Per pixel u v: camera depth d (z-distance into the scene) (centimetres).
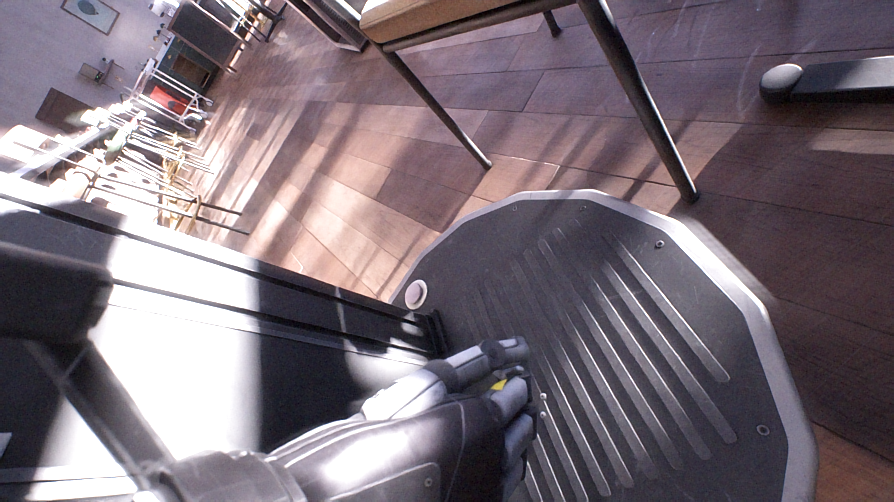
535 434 17.7
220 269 30.3
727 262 51.4
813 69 49.4
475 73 111.9
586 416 33.7
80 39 676.7
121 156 551.7
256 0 413.8
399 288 59.0
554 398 36.2
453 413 13.1
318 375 31.1
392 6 48.1
